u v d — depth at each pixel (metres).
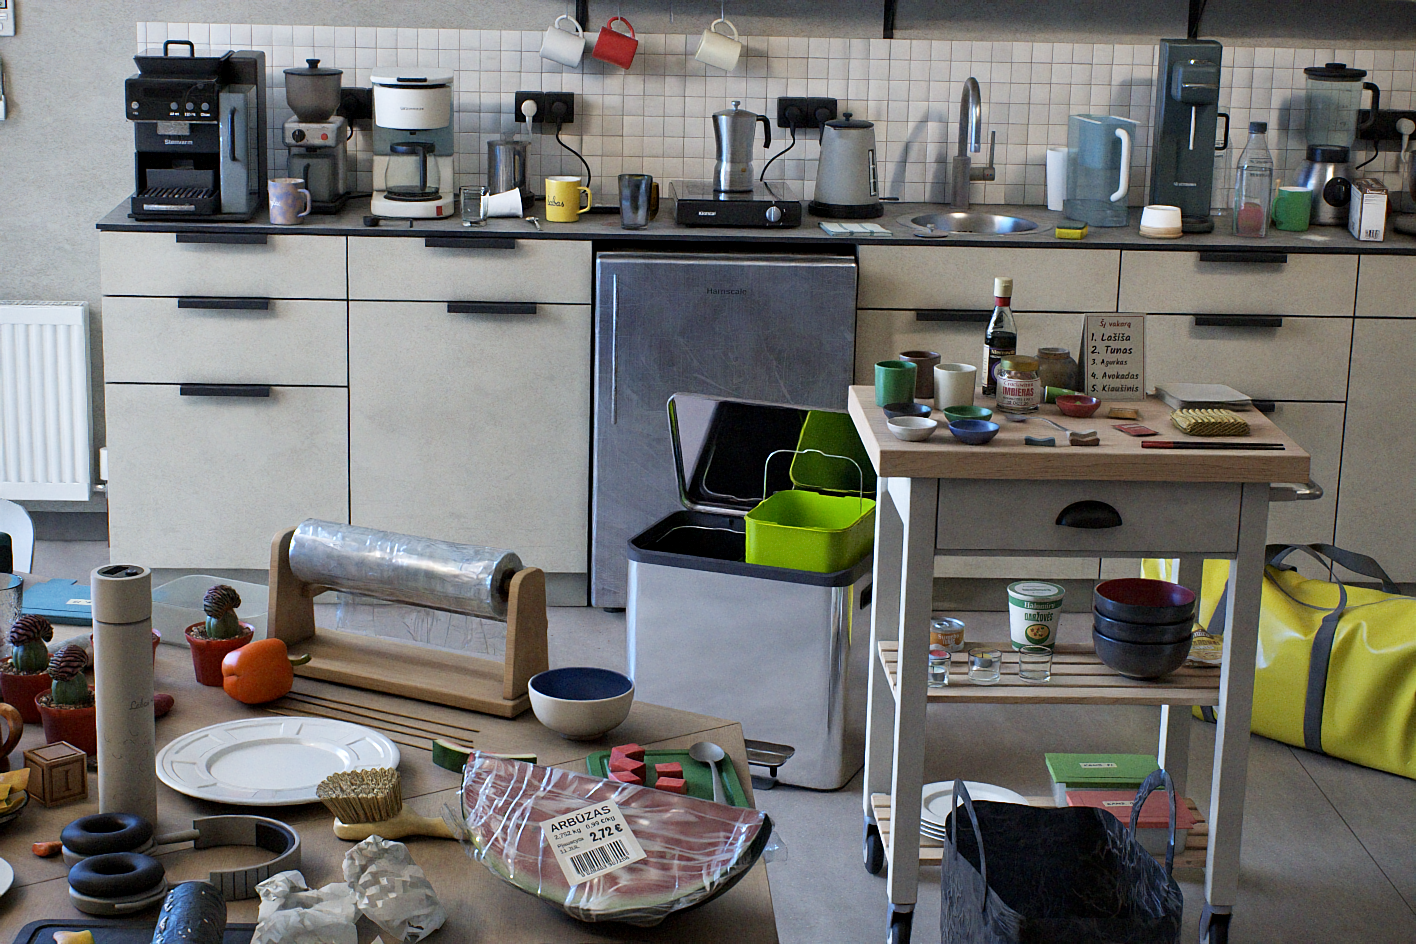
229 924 2.434
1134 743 5.211
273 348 5.761
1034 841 2.932
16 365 6.234
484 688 3.072
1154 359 5.865
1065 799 4.406
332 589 3.238
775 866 4.546
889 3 6.208
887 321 5.813
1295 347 5.874
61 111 6.182
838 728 4.873
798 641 4.843
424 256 5.726
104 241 5.684
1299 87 6.303
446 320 5.764
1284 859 4.640
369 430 5.819
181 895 2.357
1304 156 6.347
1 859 2.553
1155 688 4.130
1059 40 6.254
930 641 4.284
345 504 5.859
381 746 2.882
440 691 3.063
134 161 6.220
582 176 6.275
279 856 2.544
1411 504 5.981
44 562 6.252
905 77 6.251
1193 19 6.252
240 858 2.611
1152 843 4.225
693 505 5.195
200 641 3.097
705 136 6.263
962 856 2.779
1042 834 2.931
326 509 5.860
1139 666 4.119
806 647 4.840
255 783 2.791
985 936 2.701
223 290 5.723
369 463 5.838
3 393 6.249
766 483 5.100
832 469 5.022
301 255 5.712
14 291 6.285
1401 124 6.259
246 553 5.877
